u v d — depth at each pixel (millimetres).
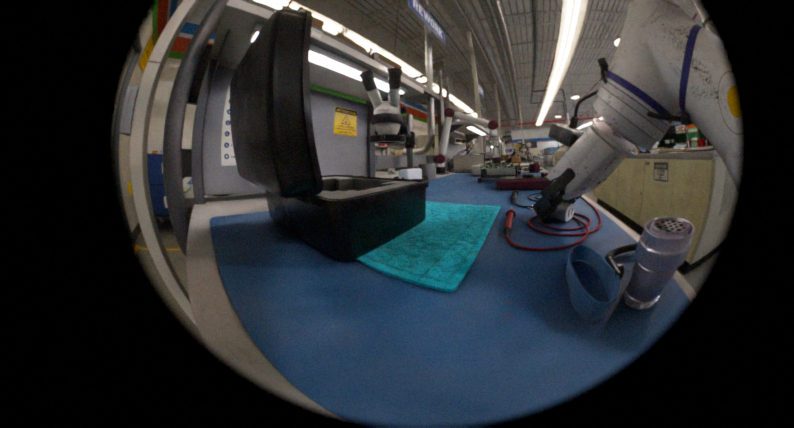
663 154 799
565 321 55
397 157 1085
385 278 136
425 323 80
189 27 751
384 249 189
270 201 229
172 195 120
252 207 292
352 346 52
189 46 133
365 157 759
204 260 71
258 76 108
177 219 117
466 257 168
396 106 492
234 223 185
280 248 158
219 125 284
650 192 944
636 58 87
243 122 142
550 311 70
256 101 113
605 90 135
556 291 90
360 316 82
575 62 6424
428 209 366
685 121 53
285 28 100
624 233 135
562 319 58
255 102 114
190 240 83
